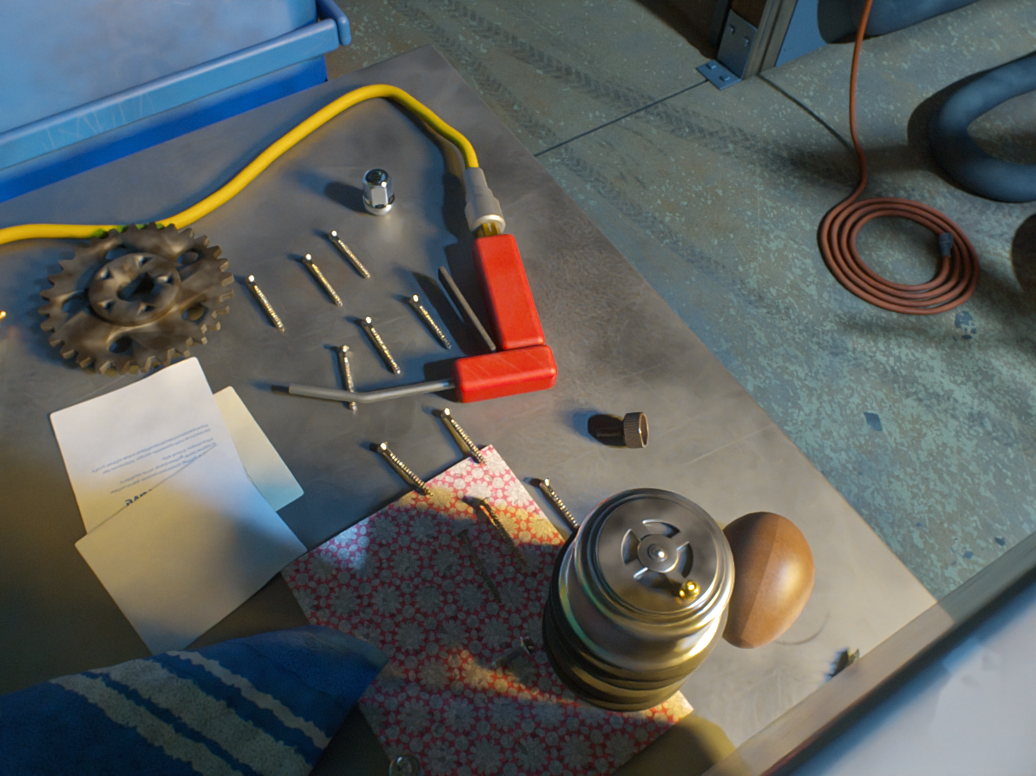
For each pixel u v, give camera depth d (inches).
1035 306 70.29
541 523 21.37
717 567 15.99
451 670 19.45
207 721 17.79
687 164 77.25
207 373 23.45
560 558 18.00
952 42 87.69
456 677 19.38
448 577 20.57
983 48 87.37
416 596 20.30
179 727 17.67
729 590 16.05
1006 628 2.76
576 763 18.54
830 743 2.58
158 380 23.19
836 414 64.26
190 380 23.27
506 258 24.70
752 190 75.88
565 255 26.07
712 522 16.71
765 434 23.11
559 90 81.72
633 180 75.97
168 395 23.02
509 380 22.68
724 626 17.40
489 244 24.94
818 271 71.36
